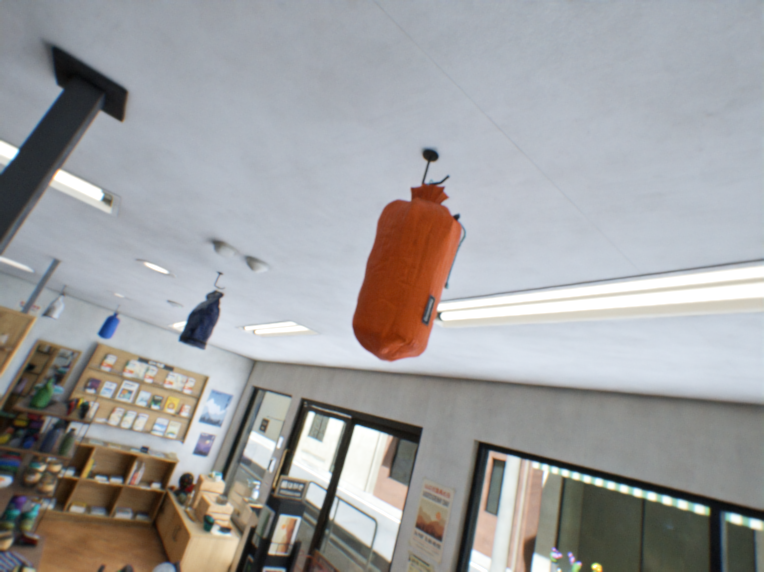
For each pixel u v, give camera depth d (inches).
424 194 28.08
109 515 195.25
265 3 23.00
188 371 232.74
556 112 24.26
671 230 31.19
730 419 65.57
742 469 61.96
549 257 40.00
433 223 25.00
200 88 31.30
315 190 40.70
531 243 38.55
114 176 51.54
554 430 87.55
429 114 27.21
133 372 215.29
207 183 46.01
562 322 54.37
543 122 25.20
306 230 50.35
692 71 19.88
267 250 61.14
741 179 24.98
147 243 76.17
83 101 33.37
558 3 18.76
